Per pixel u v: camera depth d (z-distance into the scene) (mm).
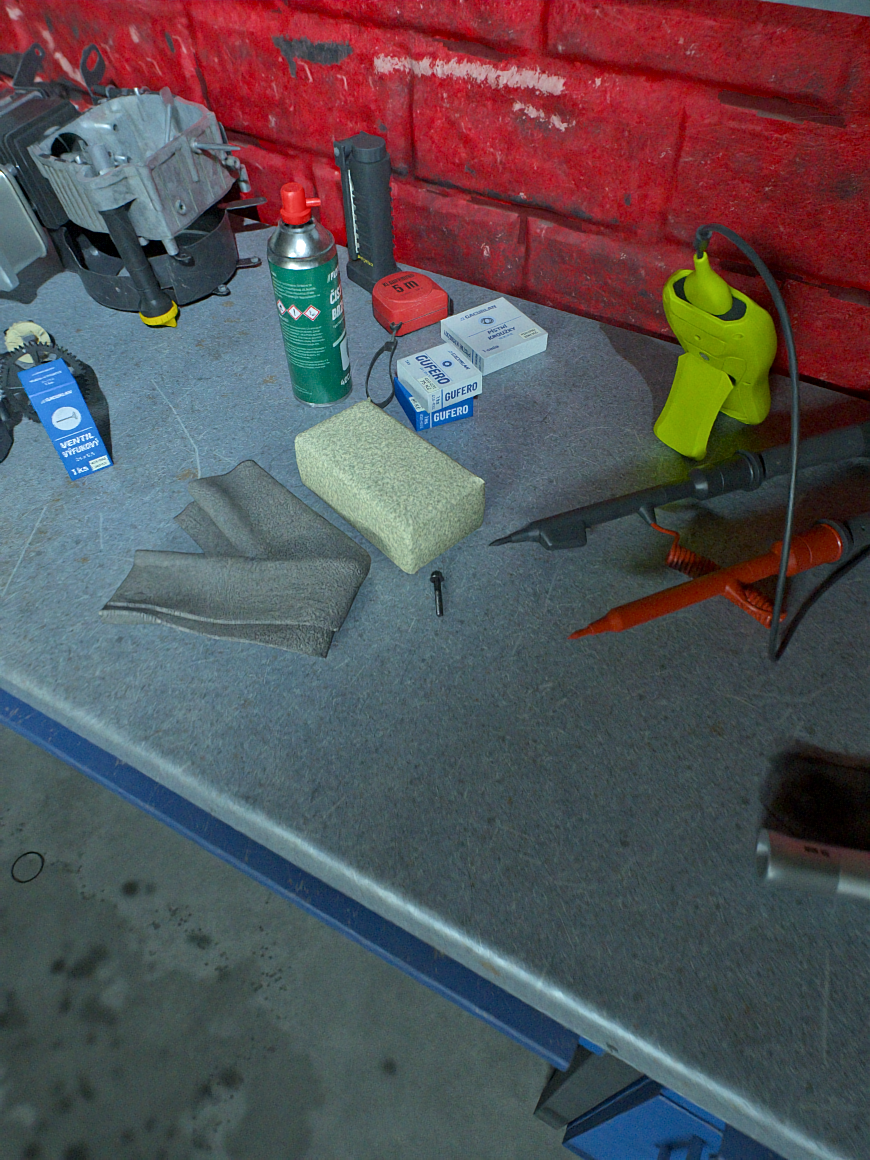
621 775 553
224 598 635
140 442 776
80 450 724
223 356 864
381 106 874
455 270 982
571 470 748
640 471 746
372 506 642
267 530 680
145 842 1430
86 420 707
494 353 827
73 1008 1260
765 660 612
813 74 662
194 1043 1229
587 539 692
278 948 1316
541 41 757
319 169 982
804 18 640
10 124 847
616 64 733
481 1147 1145
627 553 682
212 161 844
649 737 572
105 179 759
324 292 712
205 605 630
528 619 637
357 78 867
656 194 800
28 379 678
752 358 639
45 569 674
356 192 858
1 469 753
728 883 506
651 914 494
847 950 481
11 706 651
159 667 611
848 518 653
